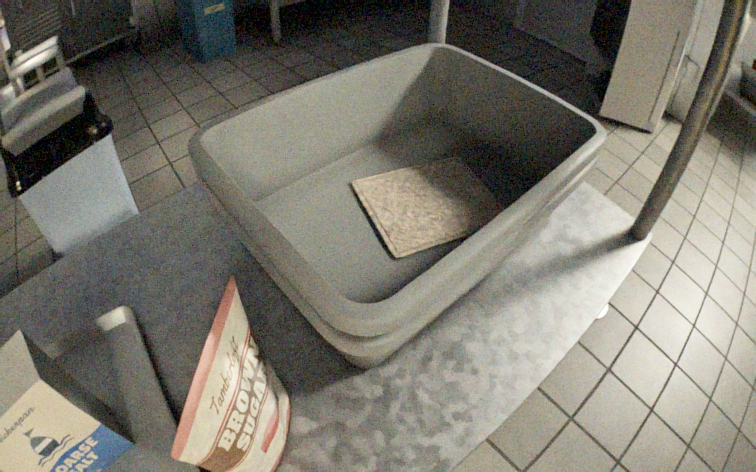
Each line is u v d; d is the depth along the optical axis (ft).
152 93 5.012
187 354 1.705
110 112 4.738
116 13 5.767
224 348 1.057
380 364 1.723
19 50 4.684
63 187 2.097
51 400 0.917
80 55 5.759
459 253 1.288
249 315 1.866
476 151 2.496
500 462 2.109
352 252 1.941
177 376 1.626
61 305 1.808
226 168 1.900
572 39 6.025
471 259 1.285
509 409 1.570
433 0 2.658
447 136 2.592
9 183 1.746
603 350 2.598
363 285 1.818
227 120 1.787
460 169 2.348
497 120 2.361
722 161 4.483
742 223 3.568
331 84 2.071
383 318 1.131
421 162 2.401
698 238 3.372
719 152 4.653
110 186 2.413
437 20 2.755
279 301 1.925
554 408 2.329
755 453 1.718
